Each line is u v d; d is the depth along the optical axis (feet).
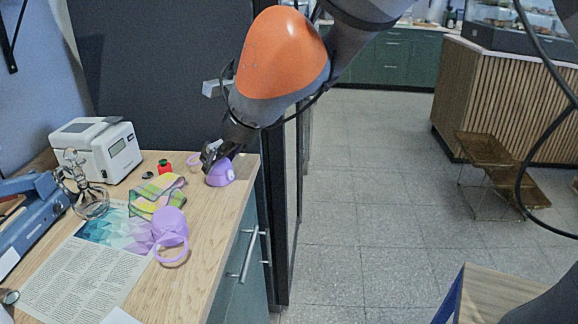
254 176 2.305
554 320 0.966
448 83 7.951
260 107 1.553
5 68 1.822
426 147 8.621
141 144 2.893
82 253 1.542
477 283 1.667
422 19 12.512
